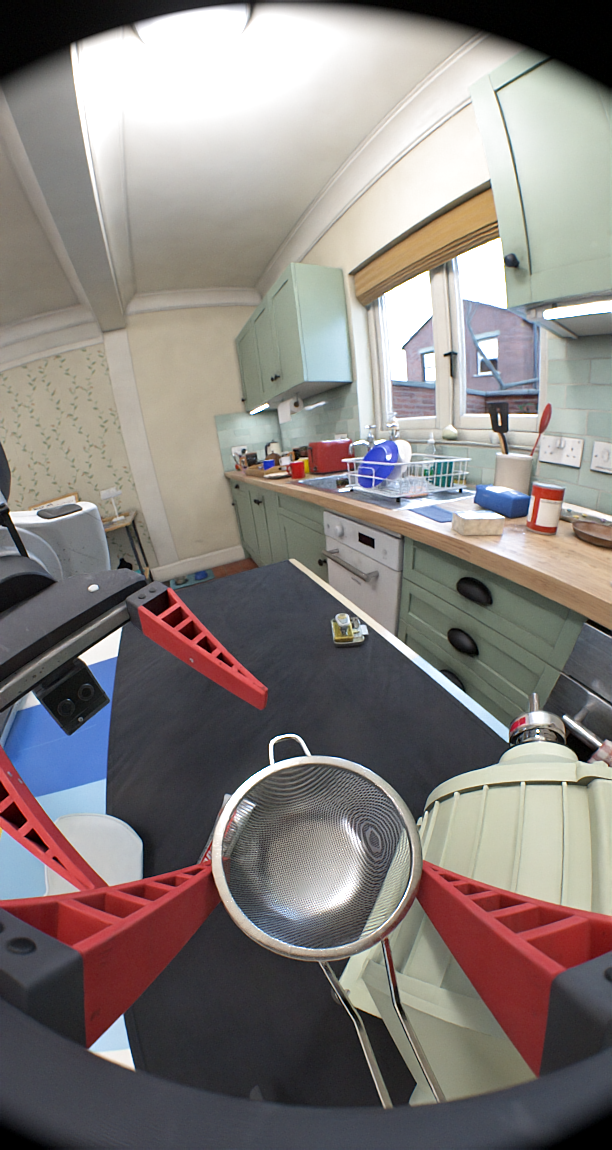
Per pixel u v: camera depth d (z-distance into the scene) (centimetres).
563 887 5.4
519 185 24.6
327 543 120.9
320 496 107.7
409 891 6.9
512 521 65.1
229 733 36.1
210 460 257.0
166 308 179.3
